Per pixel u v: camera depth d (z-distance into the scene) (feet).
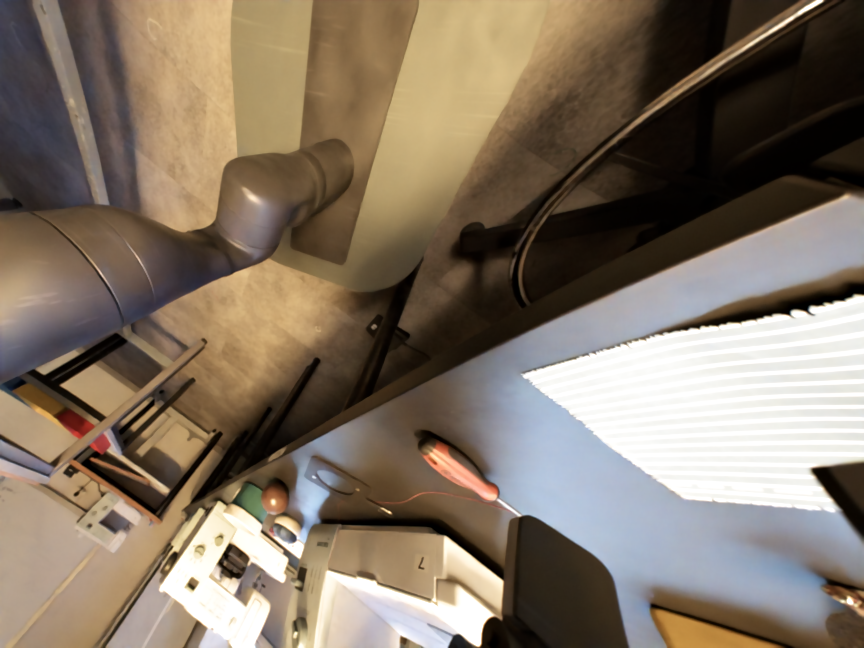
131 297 0.694
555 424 0.623
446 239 2.521
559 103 1.874
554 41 1.778
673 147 1.843
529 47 1.221
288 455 1.481
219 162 3.086
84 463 8.365
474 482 0.777
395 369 3.785
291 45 1.516
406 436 0.891
